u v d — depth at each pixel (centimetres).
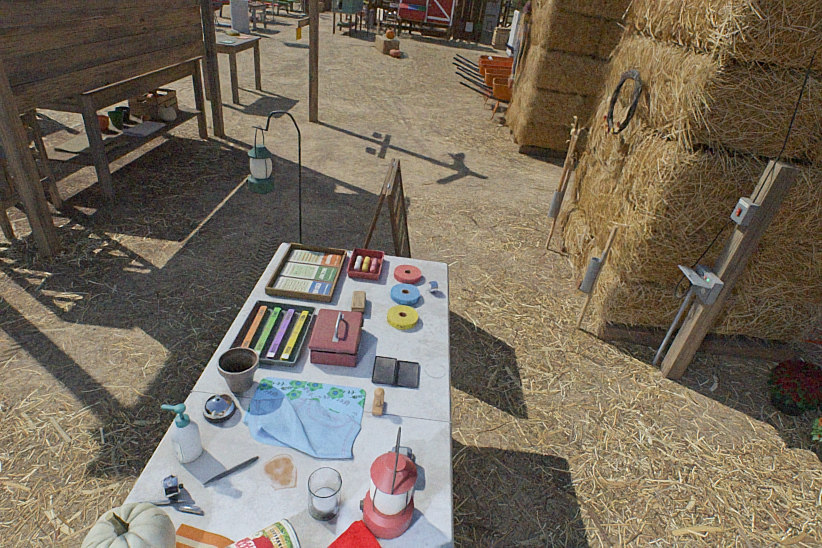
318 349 147.1
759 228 225.9
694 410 259.0
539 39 564.3
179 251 330.5
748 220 224.1
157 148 488.0
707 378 283.2
